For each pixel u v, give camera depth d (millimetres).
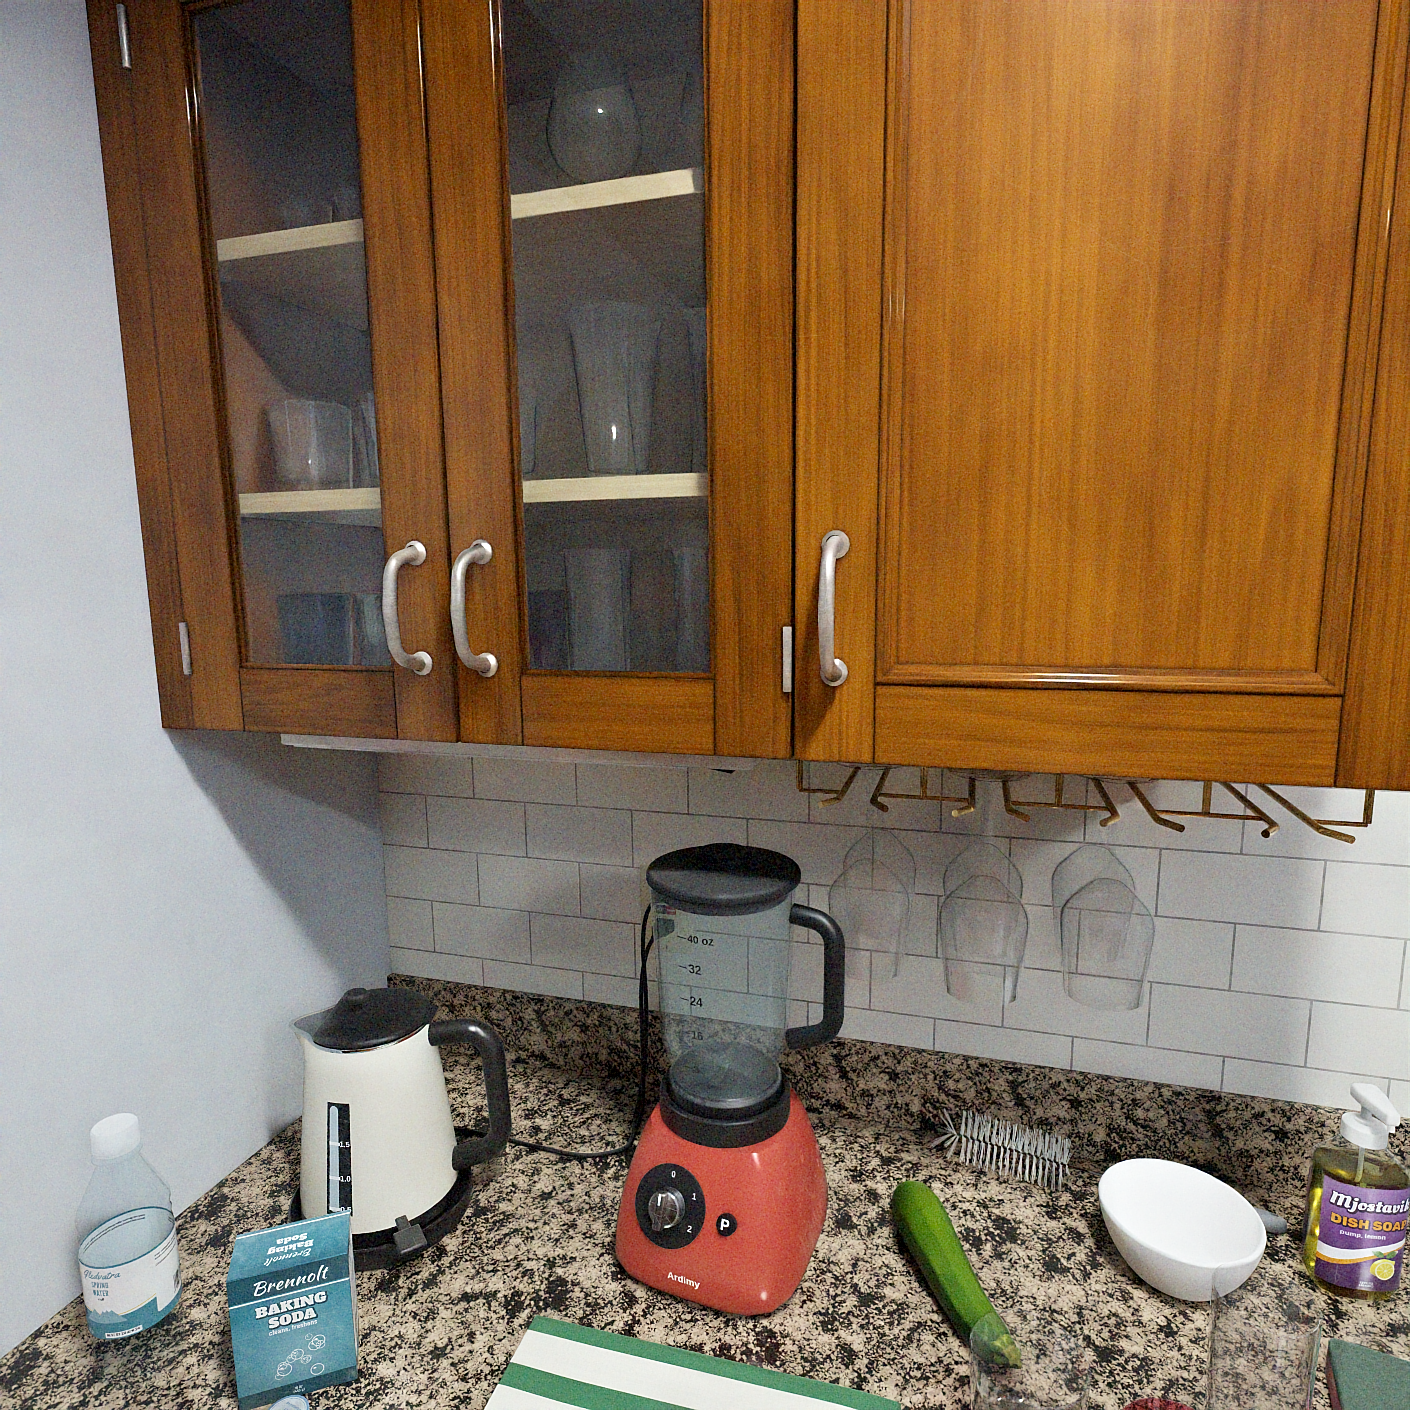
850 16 602
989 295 609
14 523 744
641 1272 809
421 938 1230
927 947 1019
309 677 817
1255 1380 719
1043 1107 995
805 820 1040
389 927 1243
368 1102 843
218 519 821
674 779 1082
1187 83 558
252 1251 713
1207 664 603
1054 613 627
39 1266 785
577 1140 1035
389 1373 735
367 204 729
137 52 772
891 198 610
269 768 1024
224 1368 741
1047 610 628
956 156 603
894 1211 868
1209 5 549
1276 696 587
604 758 798
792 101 622
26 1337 776
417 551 757
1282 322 562
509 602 745
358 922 1184
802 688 681
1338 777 584
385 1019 875
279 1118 1058
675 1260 793
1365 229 539
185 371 807
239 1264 700
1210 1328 769
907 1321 780
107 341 817
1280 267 558
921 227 615
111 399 823
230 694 847
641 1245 808
